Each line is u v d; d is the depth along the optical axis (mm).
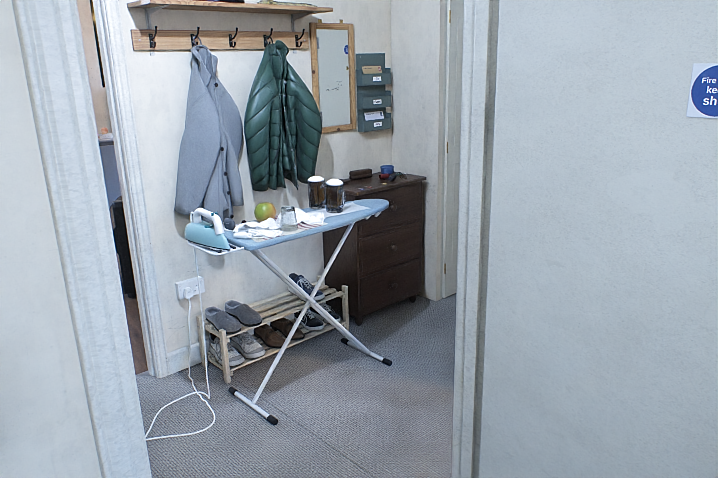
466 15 1257
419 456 2400
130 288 4045
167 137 2821
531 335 1242
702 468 1004
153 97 2735
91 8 6298
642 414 1074
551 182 1126
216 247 2369
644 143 969
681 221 948
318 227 2608
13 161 622
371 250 3474
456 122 3645
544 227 1160
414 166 3794
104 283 706
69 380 711
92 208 679
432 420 2636
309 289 3331
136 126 2708
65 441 723
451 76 3529
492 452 1411
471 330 1430
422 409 2720
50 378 695
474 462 1542
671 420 1031
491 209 1258
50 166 634
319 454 2427
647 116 957
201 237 2410
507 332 1294
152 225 2859
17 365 666
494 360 1343
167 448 2487
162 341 3010
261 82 2939
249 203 3219
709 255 924
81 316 691
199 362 3187
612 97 996
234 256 3222
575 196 1091
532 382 1266
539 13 1073
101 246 695
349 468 2339
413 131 3733
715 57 861
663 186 959
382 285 3605
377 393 2859
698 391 983
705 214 917
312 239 3587
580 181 1077
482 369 1449
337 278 3594
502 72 1164
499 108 1187
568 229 1118
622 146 1000
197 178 2819
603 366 1118
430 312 3753
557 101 1081
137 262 2882
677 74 907
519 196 1193
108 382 731
